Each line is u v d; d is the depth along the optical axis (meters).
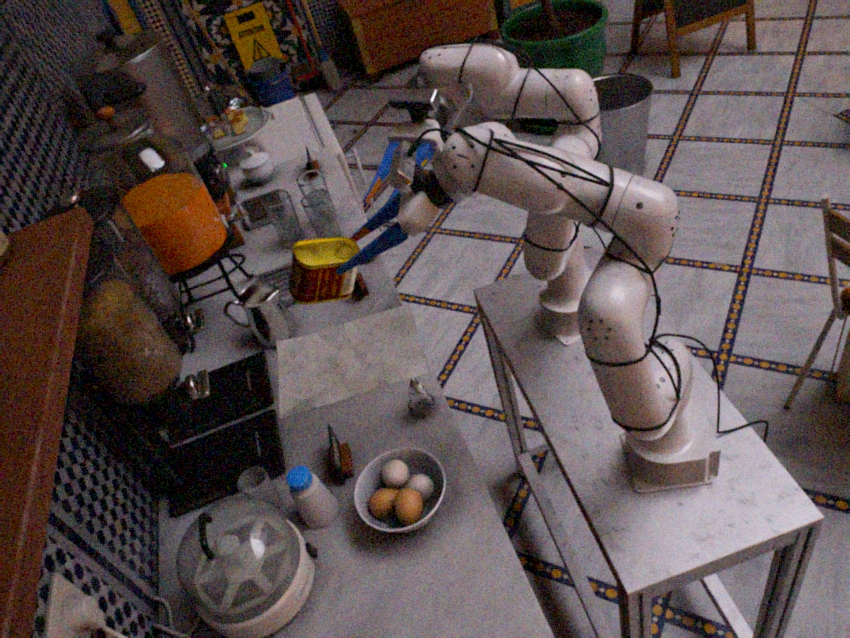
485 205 3.204
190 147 1.581
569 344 1.401
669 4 3.493
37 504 0.455
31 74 1.384
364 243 1.625
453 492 1.071
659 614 1.712
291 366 1.366
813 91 3.293
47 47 1.548
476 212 3.179
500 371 1.744
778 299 2.382
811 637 1.598
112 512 1.019
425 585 0.969
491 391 2.368
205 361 1.438
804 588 1.680
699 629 1.666
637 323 0.818
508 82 1.090
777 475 1.096
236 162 2.216
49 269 0.666
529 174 0.795
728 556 1.024
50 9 1.681
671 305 2.475
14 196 1.100
